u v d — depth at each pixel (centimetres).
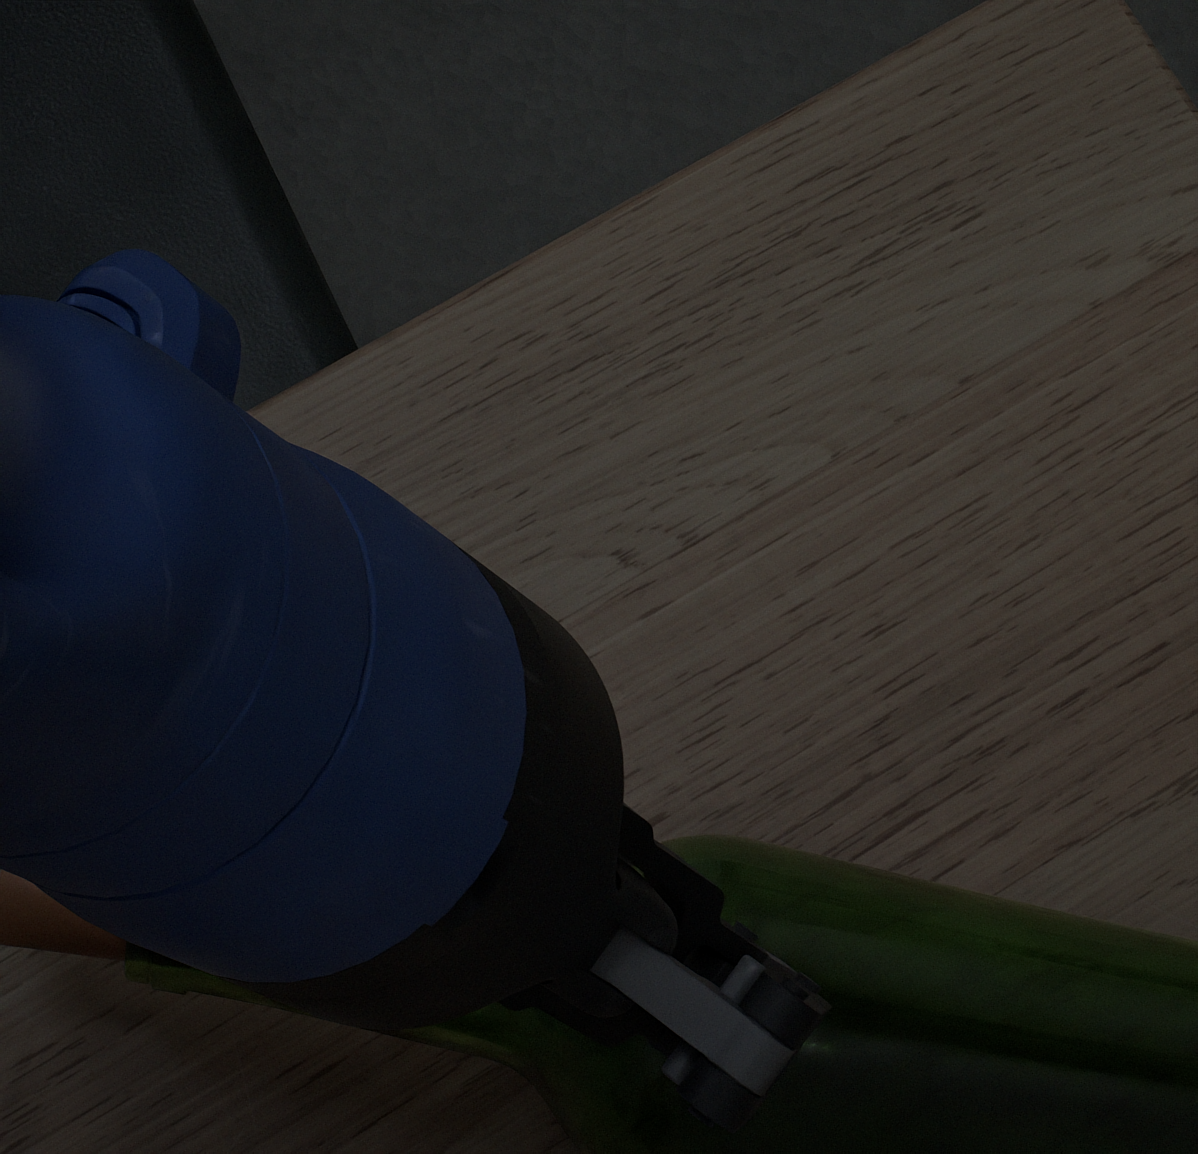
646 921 56.7
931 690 83.1
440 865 50.5
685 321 84.8
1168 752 83.4
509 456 83.4
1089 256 86.6
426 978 53.1
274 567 44.8
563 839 53.6
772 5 167.8
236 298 110.7
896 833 82.0
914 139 86.9
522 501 83.1
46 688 39.0
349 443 83.0
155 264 54.3
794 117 86.6
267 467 45.5
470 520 82.8
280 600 44.9
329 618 46.2
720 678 82.5
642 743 81.9
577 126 164.8
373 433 83.1
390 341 83.8
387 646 47.9
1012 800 82.6
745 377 84.6
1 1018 78.3
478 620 50.9
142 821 44.8
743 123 165.9
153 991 78.9
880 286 85.7
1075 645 83.8
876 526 84.0
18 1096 77.9
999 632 83.7
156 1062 78.5
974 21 87.9
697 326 84.8
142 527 42.3
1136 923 82.1
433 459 83.1
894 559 83.8
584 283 84.8
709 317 84.9
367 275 161.6
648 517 83.4
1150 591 84.4
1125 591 84.3
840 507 84.0
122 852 45.4
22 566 41.0
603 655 82.3
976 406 85.2
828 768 82.2
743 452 84.1
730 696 82.4
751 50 167.0
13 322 44.0
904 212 86.3
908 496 84.3
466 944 52.8
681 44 166.6
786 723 82.4
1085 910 82.1
